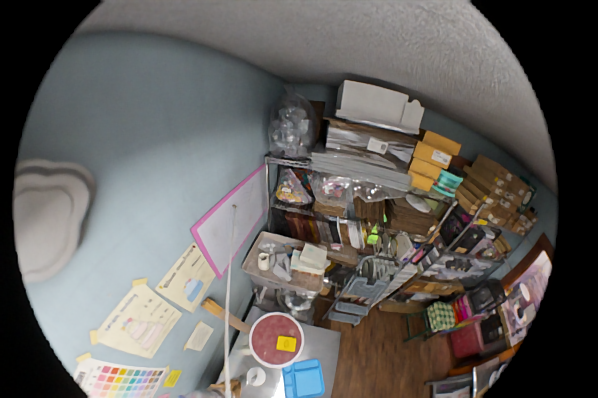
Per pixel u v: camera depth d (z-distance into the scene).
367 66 0.402
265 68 0.598
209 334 0.627
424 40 0.136
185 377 0.410
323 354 0.759
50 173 0.063
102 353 0.117
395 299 1.549
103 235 0.188
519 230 0.432
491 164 0.488
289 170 1.007
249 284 1.171
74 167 0.114
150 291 0.308
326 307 1.800
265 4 0.140
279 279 0.823
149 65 0.183
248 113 0.637
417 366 0.938
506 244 0.606
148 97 0.218
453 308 1.009
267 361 0.623
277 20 0.195
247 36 0.264
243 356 0.730
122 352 0.175
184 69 0.269
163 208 0.344
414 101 0.512
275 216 1.185
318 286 0.790
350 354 1.267
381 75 0.456
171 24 0.139
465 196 0.729
